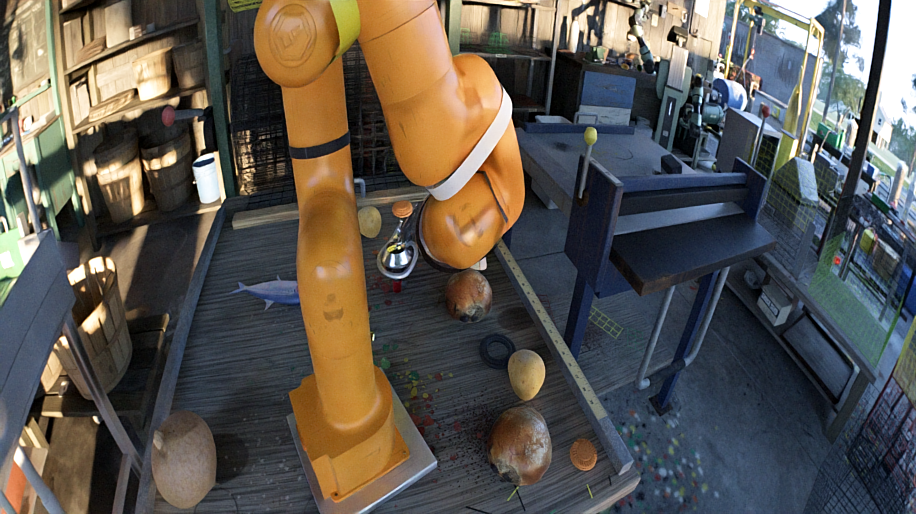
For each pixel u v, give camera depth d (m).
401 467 0.505
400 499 0.484
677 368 1.202
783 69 6.322
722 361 1.887
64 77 1.391
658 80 2.783
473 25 3.102
